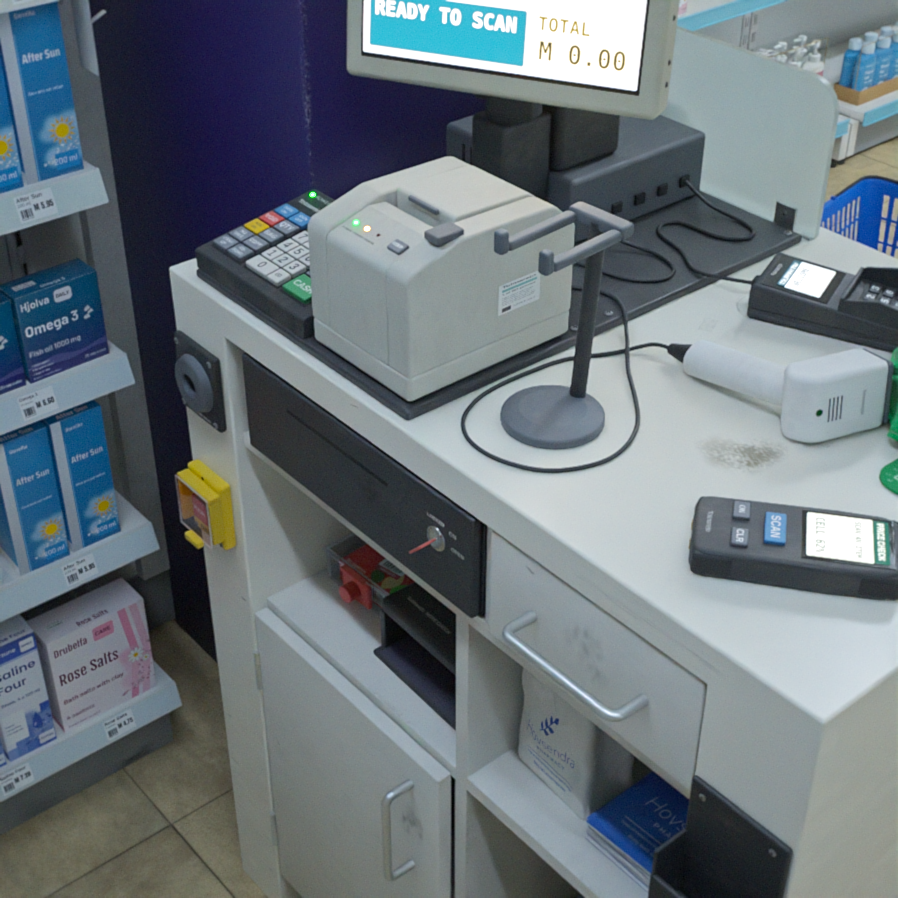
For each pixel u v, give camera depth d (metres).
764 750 1.032
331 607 1.670
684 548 1.123
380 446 1.299
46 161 1.645
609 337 1.387
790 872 1.062
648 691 1.121
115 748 2.180
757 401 1.295
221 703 2.324
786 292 1.385
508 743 1.481
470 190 1.292
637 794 1.400
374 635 1.631
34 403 1.758
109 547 1.944
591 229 1.193
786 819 1.042
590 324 1.236
